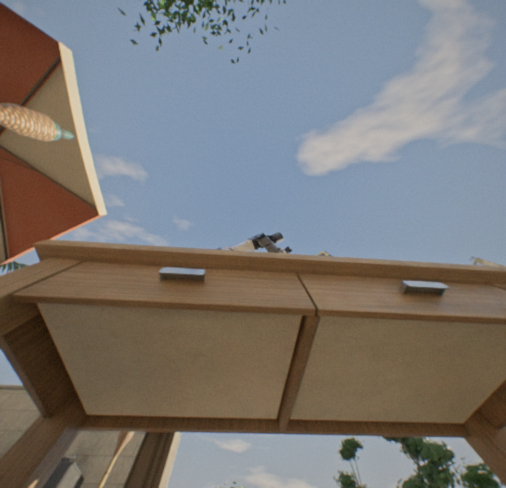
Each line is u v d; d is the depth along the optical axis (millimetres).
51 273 365
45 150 1604
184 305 310
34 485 361
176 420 476
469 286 450
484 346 378
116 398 429
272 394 432
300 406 452
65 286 329
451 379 419
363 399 444
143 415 458
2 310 291
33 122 620
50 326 342
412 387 429
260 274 432
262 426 476
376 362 393
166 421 472
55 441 398
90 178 1509
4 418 2254
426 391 435
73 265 409
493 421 484
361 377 412
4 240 1832
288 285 390
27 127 614
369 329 356
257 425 478
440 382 423
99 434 2175
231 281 389
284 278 420
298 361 369
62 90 1380
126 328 346
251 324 346
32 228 1787
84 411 471
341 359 388
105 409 446
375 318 327
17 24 1216
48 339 413
